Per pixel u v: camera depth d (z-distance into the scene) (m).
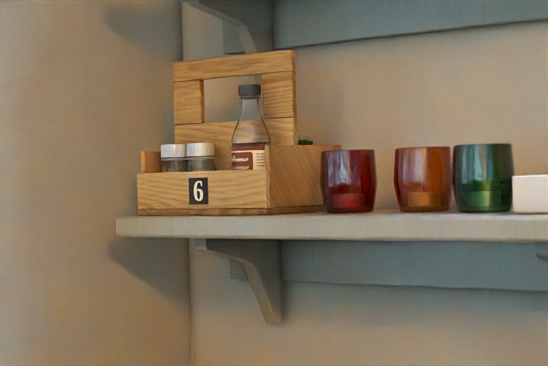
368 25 1.846
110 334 2.005
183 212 1.838
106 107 2.004
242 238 1.738
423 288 1.823
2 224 1.873
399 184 1.843
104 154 2.000
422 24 1.787
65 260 1.949
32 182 1.909
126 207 2.029
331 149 1.834
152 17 2.068
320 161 1.817
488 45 1.742
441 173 1.797
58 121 1.942
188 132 1.918
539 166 1.699
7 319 1.878
